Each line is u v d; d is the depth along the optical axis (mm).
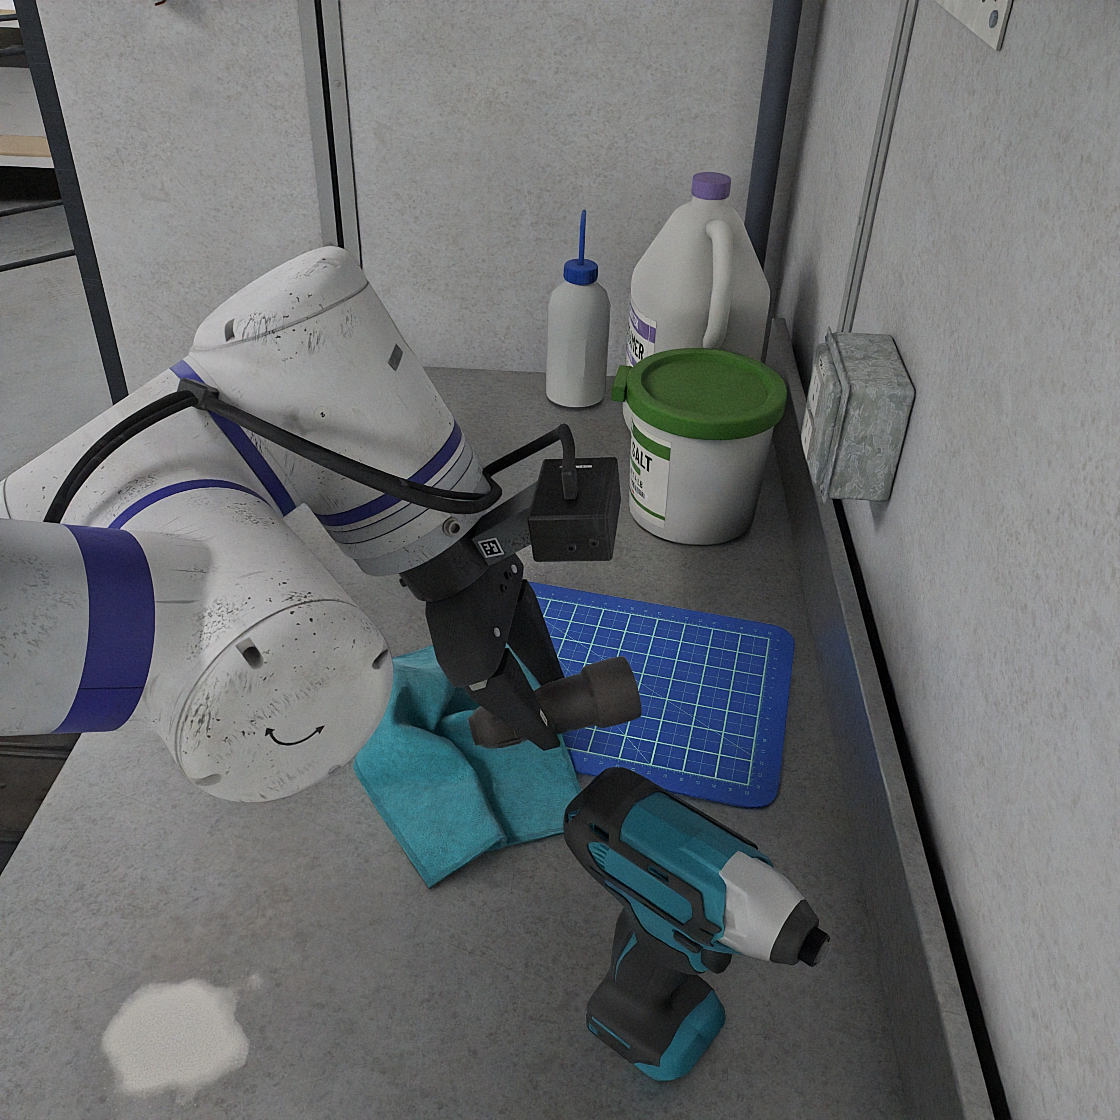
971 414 675
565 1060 655
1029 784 556
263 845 778
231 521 488
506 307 1520
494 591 677
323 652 445
